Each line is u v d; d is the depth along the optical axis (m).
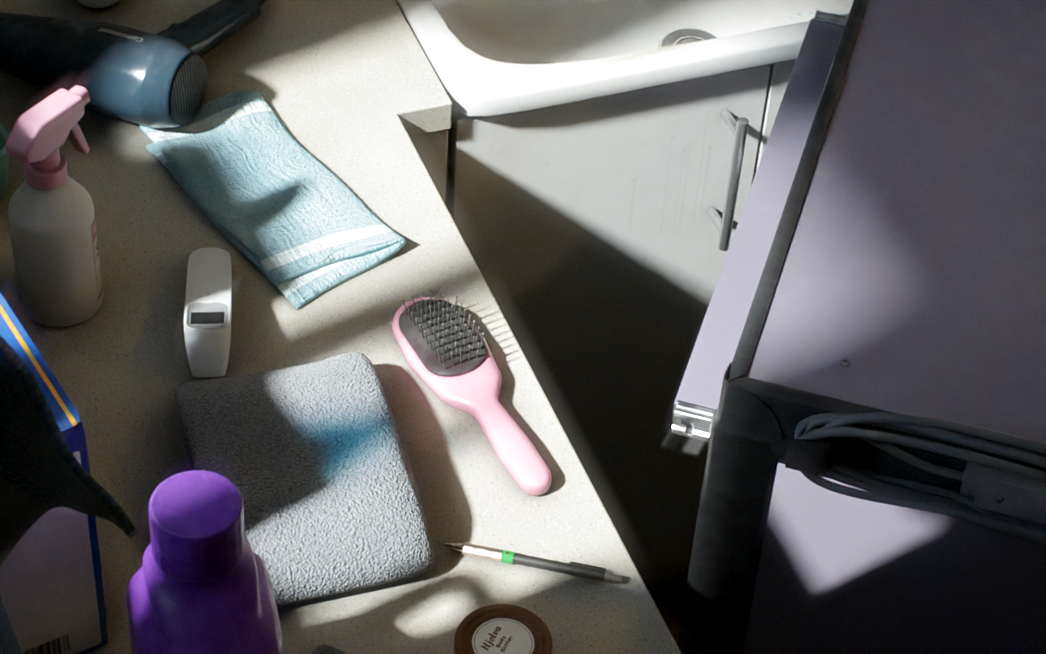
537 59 2.414
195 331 1.830
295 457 1.732
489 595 1.709
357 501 1.695
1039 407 1.650
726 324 1.828
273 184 2.022
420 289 1.948
